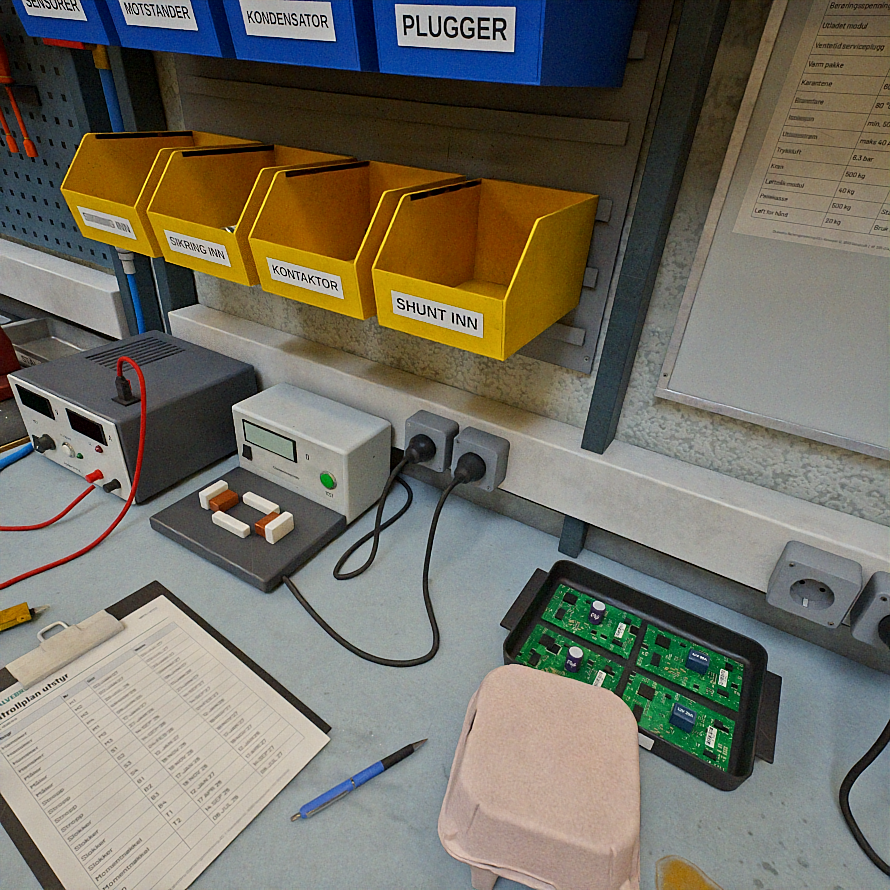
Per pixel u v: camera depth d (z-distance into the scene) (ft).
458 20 1.482
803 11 1.699
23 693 2.016
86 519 2.786
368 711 2.042
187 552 2.641
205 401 3.002
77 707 1.983
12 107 3.689
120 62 2.915
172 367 3.120
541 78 1.467
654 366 2.382
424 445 2.653
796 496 2.317
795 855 1.764
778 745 2.049
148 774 1.814
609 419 2.369
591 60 1.695
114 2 2.028
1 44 3.350
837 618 2.065
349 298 2.059
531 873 1.475
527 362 2.674
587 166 2.166
